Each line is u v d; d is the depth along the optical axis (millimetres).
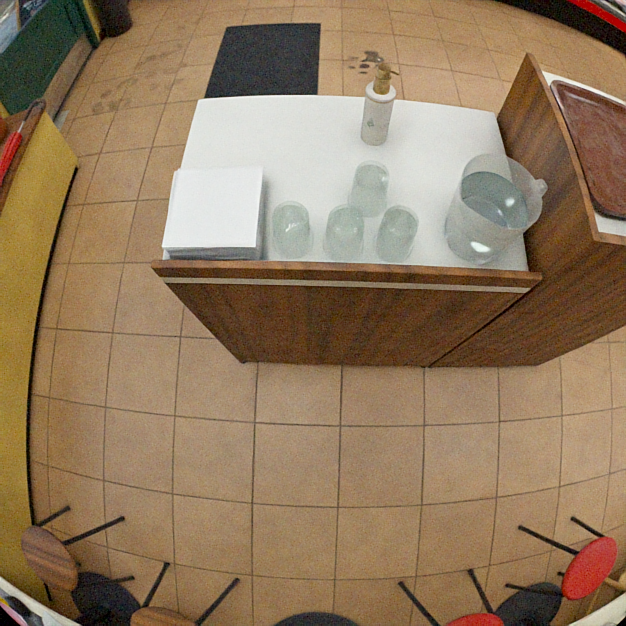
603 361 1638
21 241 1480
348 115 888
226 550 1425
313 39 2211
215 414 1592
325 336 1173
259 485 1511
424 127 880
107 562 1375
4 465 1252
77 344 1668
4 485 1213
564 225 648
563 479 1486
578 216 597
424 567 1399
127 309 1716
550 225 701
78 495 1466
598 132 665
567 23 2456
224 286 813
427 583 1375
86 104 2105
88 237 1822
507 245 694
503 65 2193
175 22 2333
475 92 2095
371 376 1637
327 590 1375
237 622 1317
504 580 1355
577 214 600
